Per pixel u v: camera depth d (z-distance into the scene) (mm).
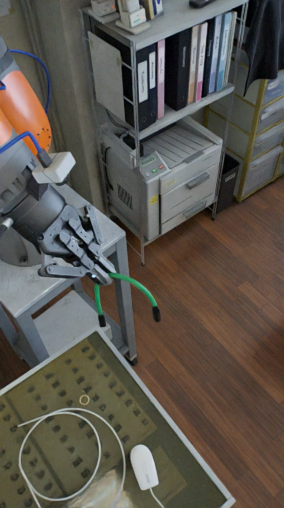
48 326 1683
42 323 1693
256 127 2035
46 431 864
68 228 576
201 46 1513
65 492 796
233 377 1845
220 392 1809
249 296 2084
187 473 804
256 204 2449
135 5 1327
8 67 805
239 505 1556
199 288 2128
